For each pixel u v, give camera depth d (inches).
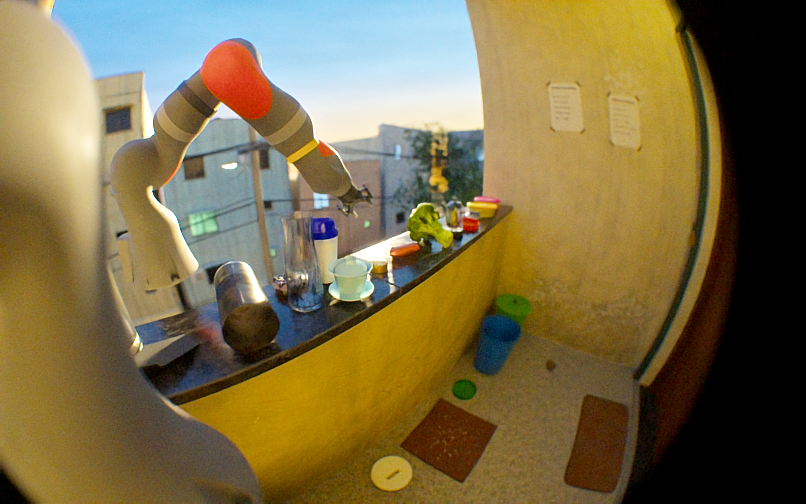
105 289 3.94
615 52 16.96
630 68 15.28
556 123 36.55
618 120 23.00
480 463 22.15
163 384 10.81
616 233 28.40
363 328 20.68
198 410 11.98
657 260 18.15
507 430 26.40
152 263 22.70
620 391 17.38
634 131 20.07
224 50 14.56
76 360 2.45
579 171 34.65
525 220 48.59
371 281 23.53
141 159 20.43
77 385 2.22
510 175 49.78
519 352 44.50
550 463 15.02
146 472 2.46
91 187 3.64
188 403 11.51
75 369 2.34
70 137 2.70
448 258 27.49
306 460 20.48
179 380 11.42
